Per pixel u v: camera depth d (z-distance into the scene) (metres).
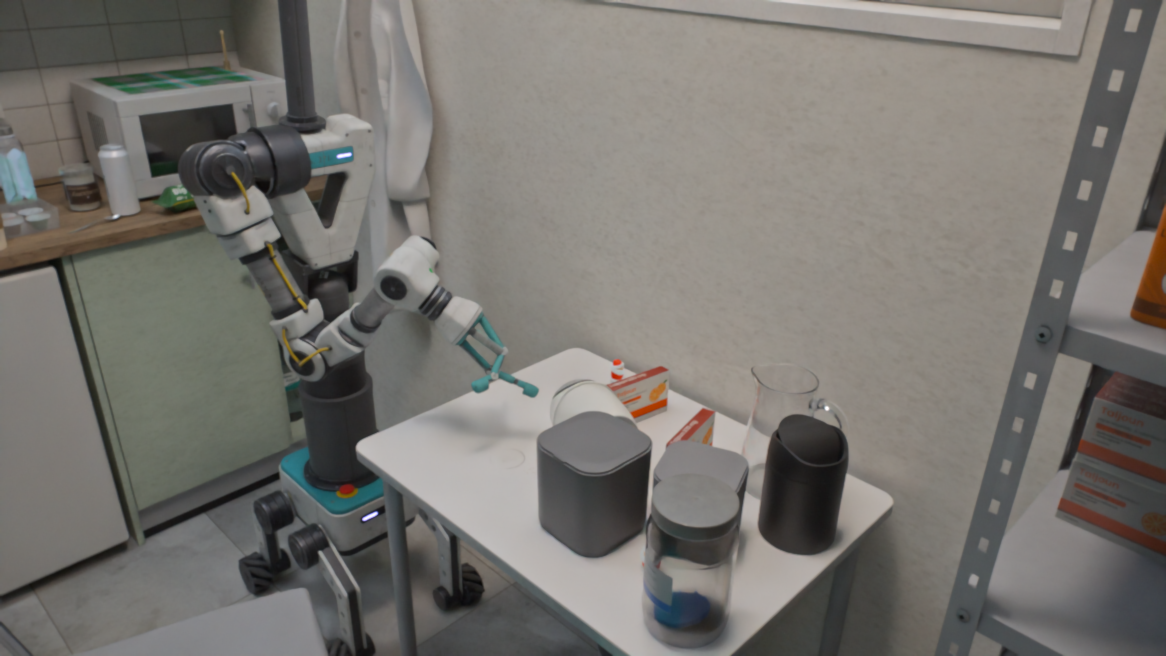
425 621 2.152
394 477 1.461
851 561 1.481
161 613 2.154
